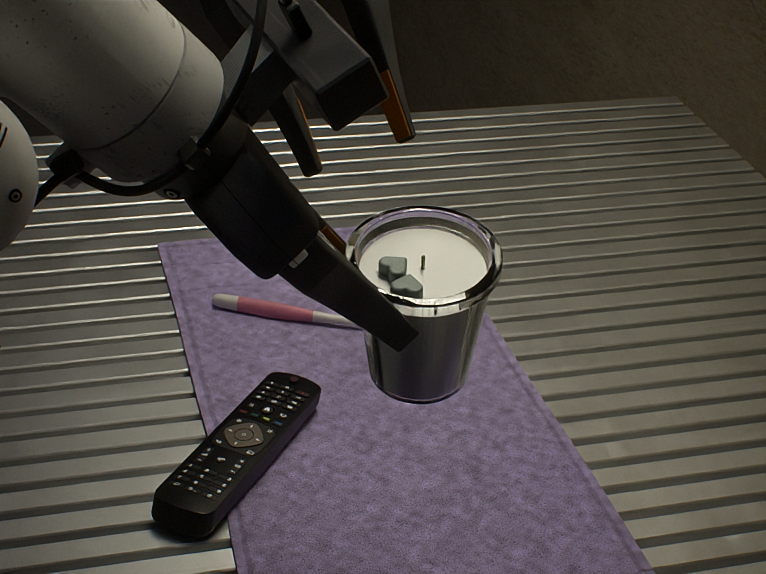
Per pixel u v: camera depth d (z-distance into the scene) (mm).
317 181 1478
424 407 1131
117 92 577
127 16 571
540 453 1086
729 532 1032
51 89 567
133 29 574
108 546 975
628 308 1298
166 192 641
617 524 1018
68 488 1026
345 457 1069
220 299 1236
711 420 1143
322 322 1226
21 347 1183
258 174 632
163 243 1340
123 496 1022
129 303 1260
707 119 1787
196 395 1129
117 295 1261
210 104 611
